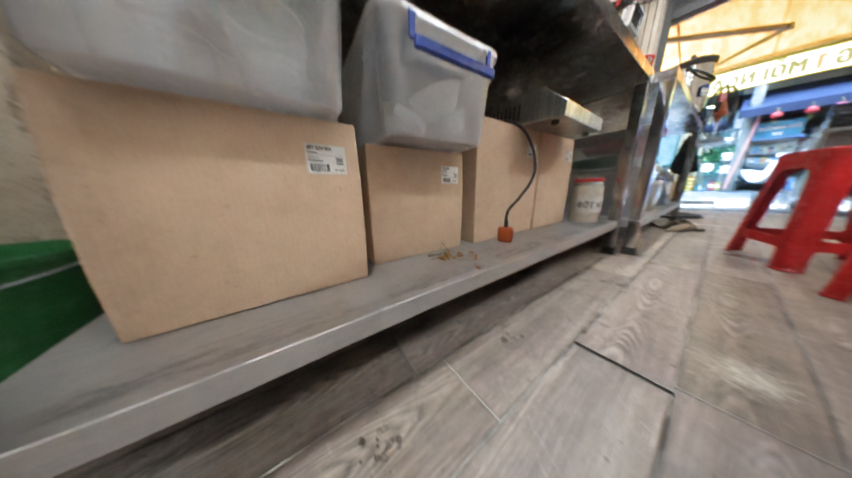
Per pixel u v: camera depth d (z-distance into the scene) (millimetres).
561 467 246
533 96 607
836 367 367
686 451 259
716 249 1024
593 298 605
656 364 382
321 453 263
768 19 2491
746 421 290
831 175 686
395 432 282
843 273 565
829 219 696
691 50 2995
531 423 290
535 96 603
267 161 277
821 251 710
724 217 1928
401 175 452
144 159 219
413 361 395
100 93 199
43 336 339
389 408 313
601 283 696
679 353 406
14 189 428
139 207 223
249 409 319
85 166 200
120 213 216
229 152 255
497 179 632
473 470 244
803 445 260
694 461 250
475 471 243
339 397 332
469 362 390
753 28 2543
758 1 2352
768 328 470
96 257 213
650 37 2429
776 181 892
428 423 292
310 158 304
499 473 241
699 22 2657
